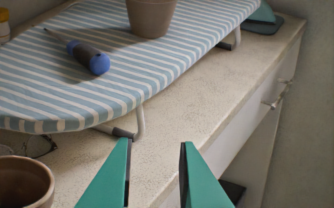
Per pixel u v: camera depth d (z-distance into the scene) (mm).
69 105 831
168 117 1045
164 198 882
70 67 934
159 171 904
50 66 932
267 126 1710
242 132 1240
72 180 866
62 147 938
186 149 265
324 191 1750
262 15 1451
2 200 747
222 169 1177
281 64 1409
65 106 828
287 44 1383
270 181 1824
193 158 259
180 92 1128
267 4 1445
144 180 881
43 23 1084
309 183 1763
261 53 1318
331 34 1537
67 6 1463
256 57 1297
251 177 1812
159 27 1041
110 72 929
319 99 1633
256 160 1777
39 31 1050
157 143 970
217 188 241
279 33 1434
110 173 244
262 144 1744
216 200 233
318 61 1586
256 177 1804
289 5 1557
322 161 1711
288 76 1536
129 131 969
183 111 1067
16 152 915
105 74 922
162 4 1008
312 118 1667
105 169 246
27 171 740
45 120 797
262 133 1728
